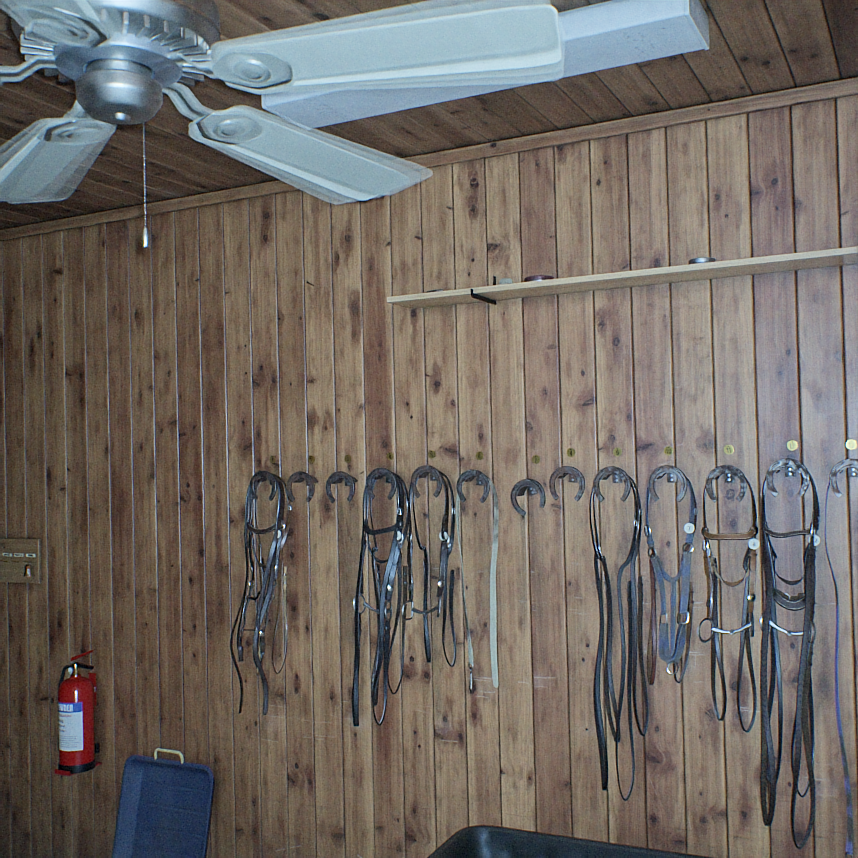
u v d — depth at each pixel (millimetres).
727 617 3138
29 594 4527
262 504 3948
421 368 3633
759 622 3094
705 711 3166
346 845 3761
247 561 3856
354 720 3569
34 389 4523
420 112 3190
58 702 4217
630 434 3282
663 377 3235
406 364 3662
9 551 4561
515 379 3467
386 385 3699
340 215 3795
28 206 4222
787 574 3059
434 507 3605
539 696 3418
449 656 3574
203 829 4002
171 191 4045
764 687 2945
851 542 2979
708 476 3099
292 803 3872
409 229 3660
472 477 3511
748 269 3011
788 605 2954
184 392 4130
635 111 3229
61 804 4427
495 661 3454
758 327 3103
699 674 3175
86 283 4384
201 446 4088
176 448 4147
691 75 2931
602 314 3328
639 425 3269
